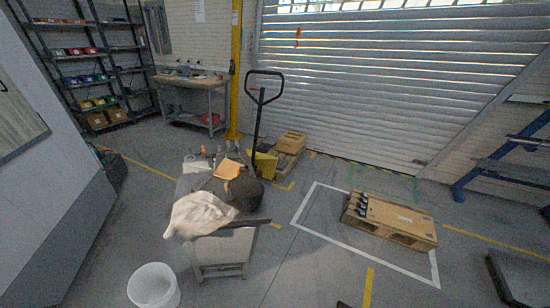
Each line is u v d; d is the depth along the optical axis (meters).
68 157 1.415
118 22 3.088
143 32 3.608
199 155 1.254
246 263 1.246
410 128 2.307
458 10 1.648
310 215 2.039
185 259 1.637
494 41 1.648
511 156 2.029
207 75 3.371
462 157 2.245
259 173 2.465
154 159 2.948
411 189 2.386
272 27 2.438
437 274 1.538
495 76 1.752
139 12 3.394
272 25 2.425
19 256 1.019
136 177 2.576
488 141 2.054
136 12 3.426
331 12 2.075
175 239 0.869
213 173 1.061
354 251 1.700
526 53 1.601
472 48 1.727
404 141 2.418
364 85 2.295
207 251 1.047
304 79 2.599
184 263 1.609
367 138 2.622
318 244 1.757
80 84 3.036
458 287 1.459
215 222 0.809
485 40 1.668
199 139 3.515
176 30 3.221
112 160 2.224
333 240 1.790
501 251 1.591
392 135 2.450
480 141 2.086
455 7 1.649
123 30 3.576
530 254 1.679
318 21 2.173
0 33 0.996
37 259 1.119
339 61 2.285
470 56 1.759
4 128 1.457
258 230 0.944
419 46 1.885
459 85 1.898
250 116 3.390
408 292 1.430
